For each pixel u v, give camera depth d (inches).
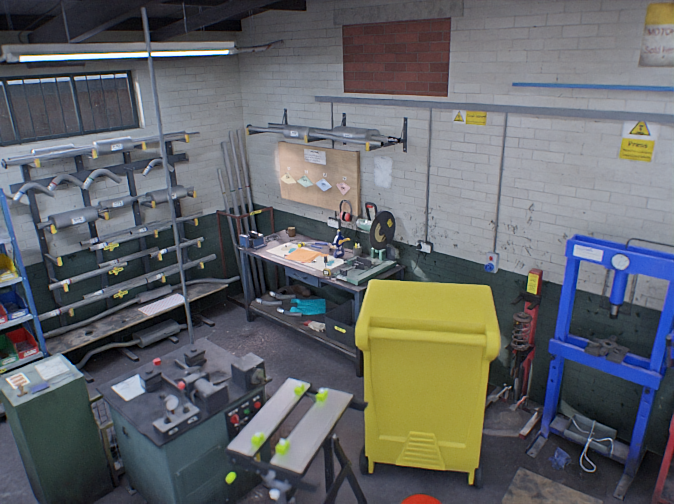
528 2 132.77
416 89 163.11
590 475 137.32
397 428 131.43
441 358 121.03
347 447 150.23
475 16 143.43
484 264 164.86
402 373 124.65
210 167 220.16
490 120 149.41
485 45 143.93
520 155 146.31
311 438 101.10
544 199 145.24
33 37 155.13
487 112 149.16
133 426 111.62
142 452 119.44
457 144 159.03
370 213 192.06
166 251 198.62
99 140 182.49
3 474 142.63
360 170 189.28
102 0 119.99
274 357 196.18
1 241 150.22
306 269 186.39
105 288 188.10
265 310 214.29
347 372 185.74
